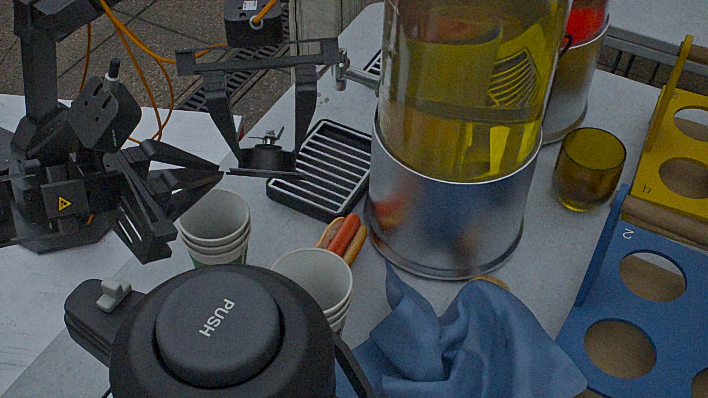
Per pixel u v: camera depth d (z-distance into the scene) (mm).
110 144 639
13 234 656
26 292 1166
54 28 912
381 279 955
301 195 1039
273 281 554
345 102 1170
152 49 2459
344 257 939
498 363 850
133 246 695
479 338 878
